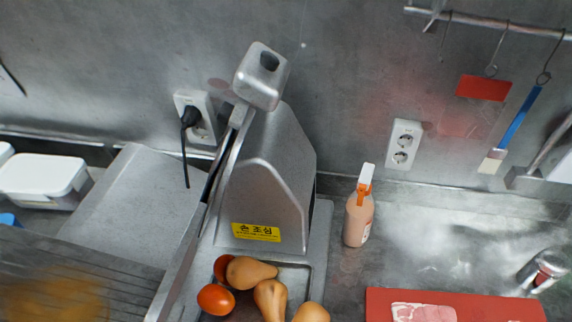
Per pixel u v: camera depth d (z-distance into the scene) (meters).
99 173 0.852
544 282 0.741
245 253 0.686
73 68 0.653
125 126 0.765
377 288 0.728
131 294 0.491
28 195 0.701
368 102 0.680
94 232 0.554
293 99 0.684
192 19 0.568
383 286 0.751
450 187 0.864
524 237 0.899
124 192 0.616
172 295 0.413
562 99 0.652
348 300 0.719
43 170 0.733
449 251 0.837
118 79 0.668
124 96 0.699
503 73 0.616
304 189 0.588
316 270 0.682
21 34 0.604
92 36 0.600
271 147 0.506
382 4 0.534
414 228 0.870
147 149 0.688
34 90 0.699
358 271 0.767
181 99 0.661
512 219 0.937
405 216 0.892
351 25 0.562
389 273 0.774
